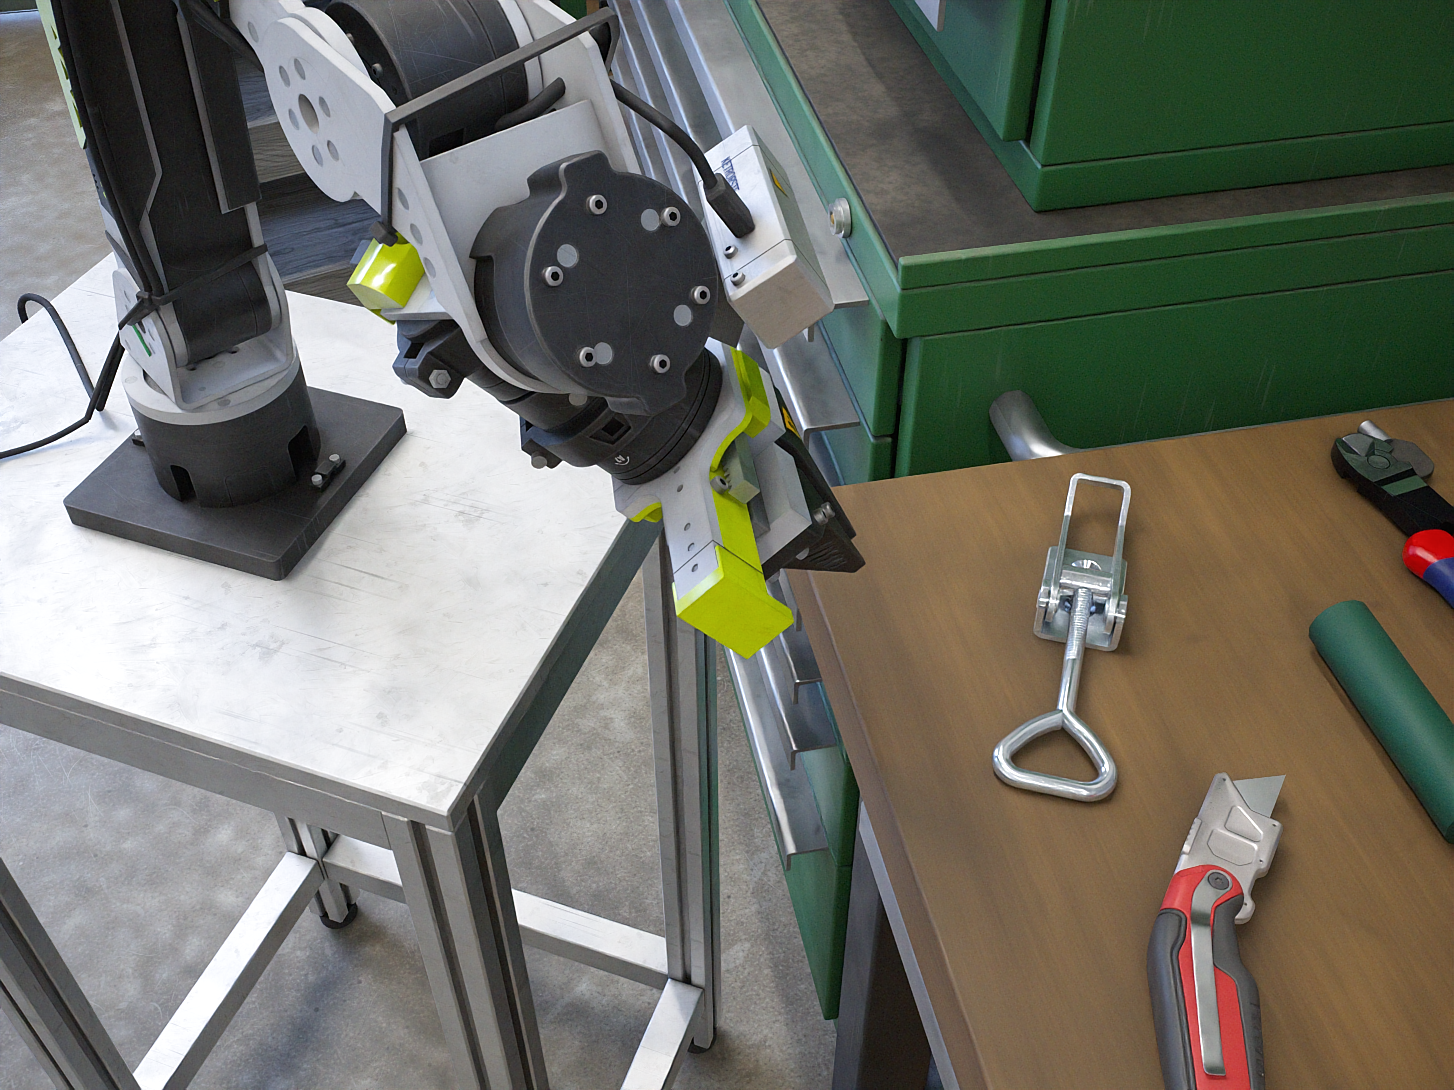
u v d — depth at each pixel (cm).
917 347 76.2
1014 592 64.8
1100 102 73.8
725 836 165.4
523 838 165.2
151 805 168.8
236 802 169.0
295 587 78.8
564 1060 145.8
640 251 40.2
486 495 84.2
